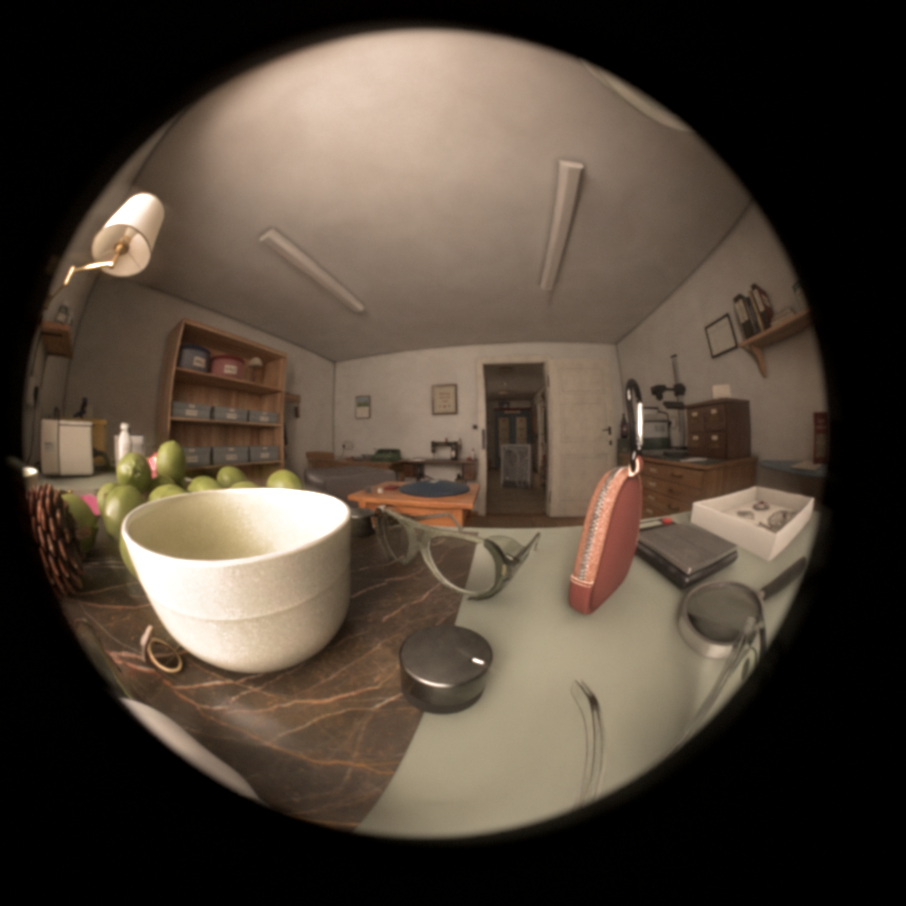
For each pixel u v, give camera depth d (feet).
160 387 3.984
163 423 3.773
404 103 1.101
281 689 0.190
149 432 3.796
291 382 9.558
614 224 2.782
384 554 0.747
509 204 3.090
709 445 2.684
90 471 0.755
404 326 8.819
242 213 2.514
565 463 9.192
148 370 3.626
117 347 2.468
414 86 0.786
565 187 2.230
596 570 0.337
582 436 8.932
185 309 4.454
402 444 11.467
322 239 3.937
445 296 6.722
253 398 7.565
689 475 2.677
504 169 2.288
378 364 11.888
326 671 0.256
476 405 10.596
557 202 2.678
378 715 0.182
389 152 2.039
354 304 6.644
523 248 4.316
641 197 1.769
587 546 0.357
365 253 4.632
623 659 0.201
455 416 10.834
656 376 6.020
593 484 8.683
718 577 0.234
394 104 1.108
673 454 3.554
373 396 11.918
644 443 5.672
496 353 10.380
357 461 10.047
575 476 9.006
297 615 0.239
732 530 0.326
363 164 2.225
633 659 0.189
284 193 2.440
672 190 1.129
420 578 0.599
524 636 0.343
